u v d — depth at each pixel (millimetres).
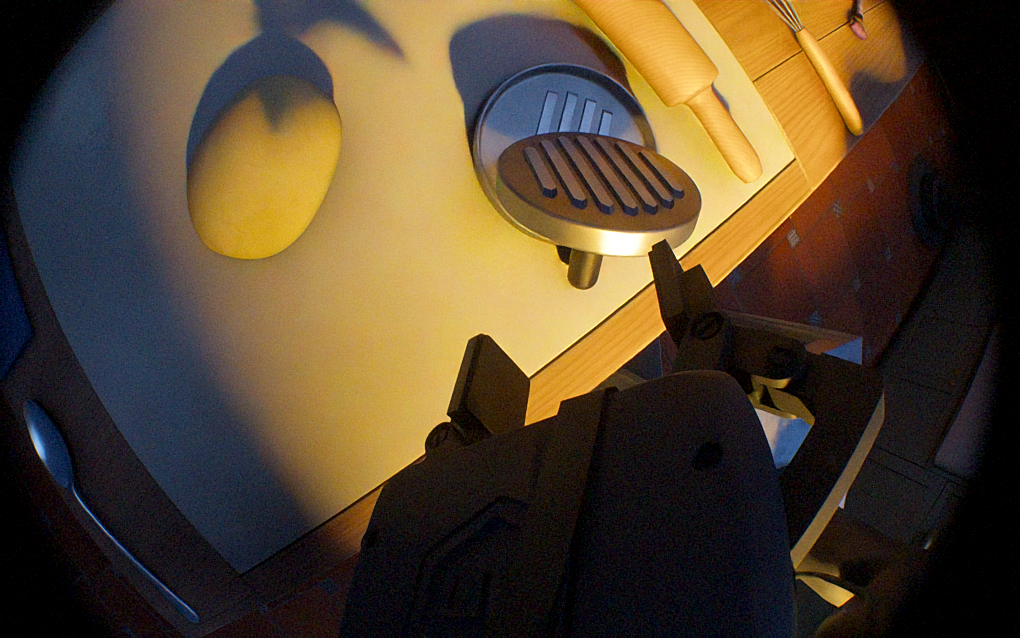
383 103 280
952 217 1293
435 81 283
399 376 303
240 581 303
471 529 87
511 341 311
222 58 256
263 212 238
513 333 311
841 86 305
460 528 90
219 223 234
